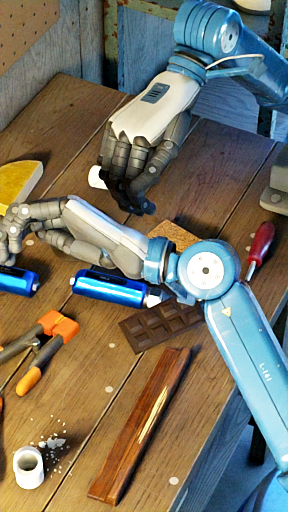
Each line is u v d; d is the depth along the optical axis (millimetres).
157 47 2649
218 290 1395
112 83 2398
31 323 1704
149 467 1542
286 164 1917
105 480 1510
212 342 1714
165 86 1568
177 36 1596
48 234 1496
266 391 1412
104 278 1718
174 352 1680
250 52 1682
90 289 1716
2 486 1498
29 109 2070
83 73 2286
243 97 2629
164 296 1727
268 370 1409
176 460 1555
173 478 1534
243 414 2477
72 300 1746
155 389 1627
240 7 2221
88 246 1464
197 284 1395
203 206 1930
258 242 1830
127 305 1729
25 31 1926
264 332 1406
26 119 2048
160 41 2655
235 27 1596
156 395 1620
